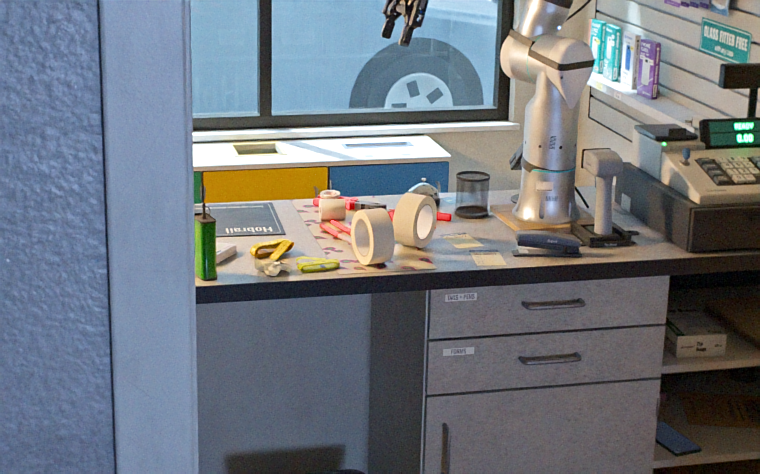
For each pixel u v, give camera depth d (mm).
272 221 3252
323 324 3496
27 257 1192
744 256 3086
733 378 3727
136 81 1152
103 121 1167
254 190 4600
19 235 1184
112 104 1154
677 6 4025
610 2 4744
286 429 3558
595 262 3013
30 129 1160
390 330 3325
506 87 5088
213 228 2829
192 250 1222
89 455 1257
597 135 4960
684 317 3341
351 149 4778
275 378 3510
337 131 4921
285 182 4615
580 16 5019
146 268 1201
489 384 3072
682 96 4248
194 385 1259
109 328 1227
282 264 2908
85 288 1211
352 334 3522
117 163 1169
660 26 4374
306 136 4901
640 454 3213
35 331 1212
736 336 3379
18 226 1182
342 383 3555
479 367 3054
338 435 3596
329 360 3528
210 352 3450
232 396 3498
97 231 1199
